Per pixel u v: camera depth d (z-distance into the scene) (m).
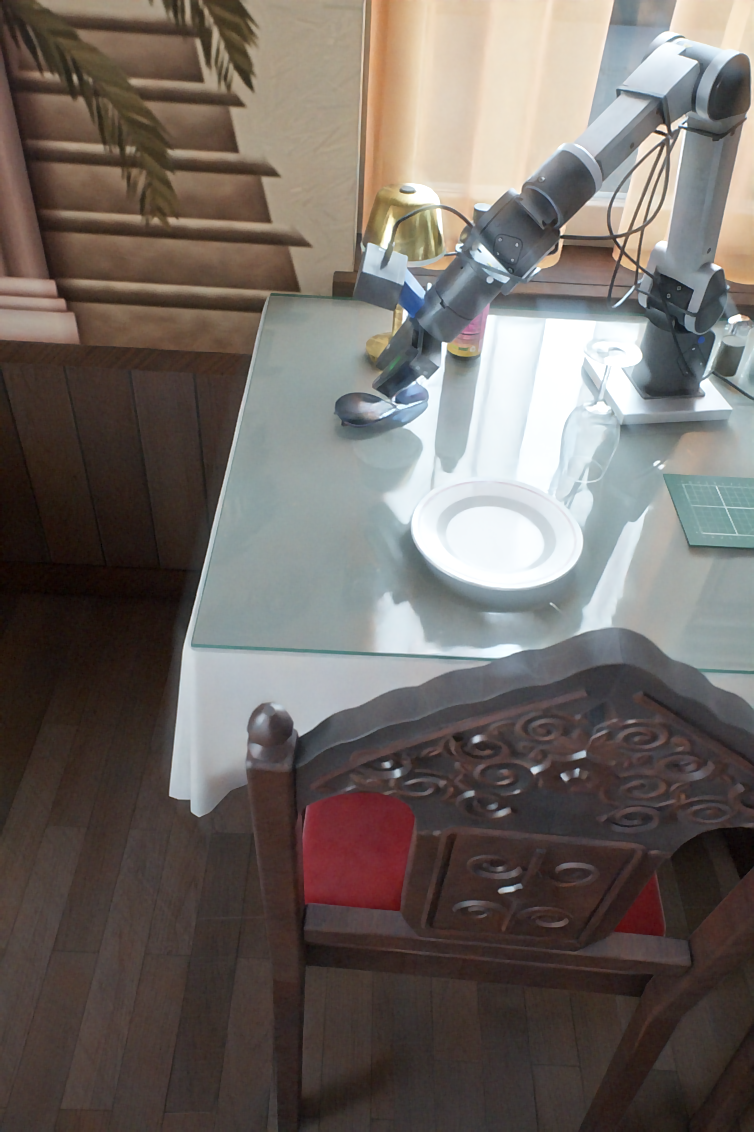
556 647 0.513
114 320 1.479
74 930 1.385
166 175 1.318
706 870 1.518
